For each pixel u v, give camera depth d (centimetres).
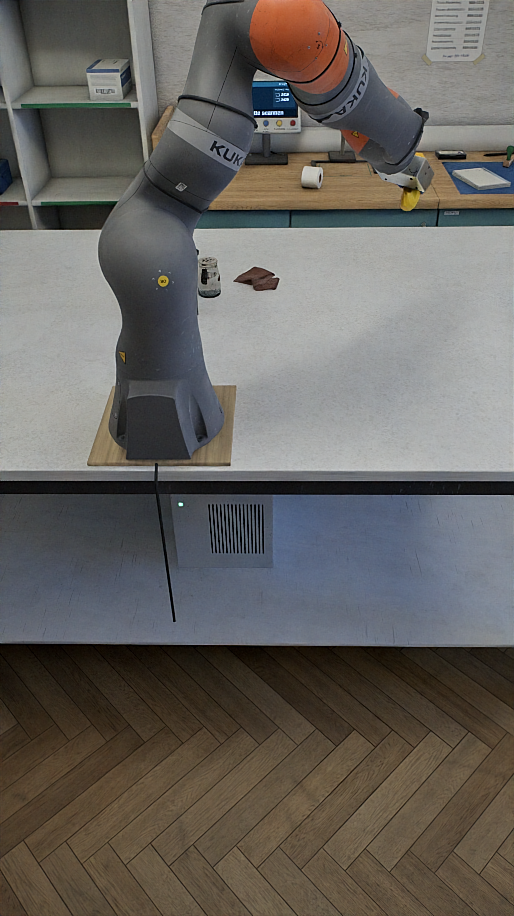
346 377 162.7
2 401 157.1
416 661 200.7
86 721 187.6
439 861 158.8
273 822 166.2
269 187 253.6
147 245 116.1
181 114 112.3
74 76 277.3
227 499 182.4
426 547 203.5
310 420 149.4
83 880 156.9
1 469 138.1
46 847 162.6
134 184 121.6
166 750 180.8
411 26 266.3
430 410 151.6
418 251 220.5
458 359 168.2
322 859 159.6
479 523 211.0
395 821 165.9
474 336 177.0
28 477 138.8
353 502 219.3
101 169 298.9
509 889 154.1
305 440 143.9
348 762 177.4
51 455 141.3
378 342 175.4
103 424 147.8
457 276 205.3
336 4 262.7
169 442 134.8
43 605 188.9
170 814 168.0
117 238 117.7
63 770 177.0
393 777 174.2
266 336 178.8
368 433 145.4
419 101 282.1
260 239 230.5
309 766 176.8
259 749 180.6
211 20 109.9
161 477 138.1
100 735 184.3
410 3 261.8
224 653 203.9
